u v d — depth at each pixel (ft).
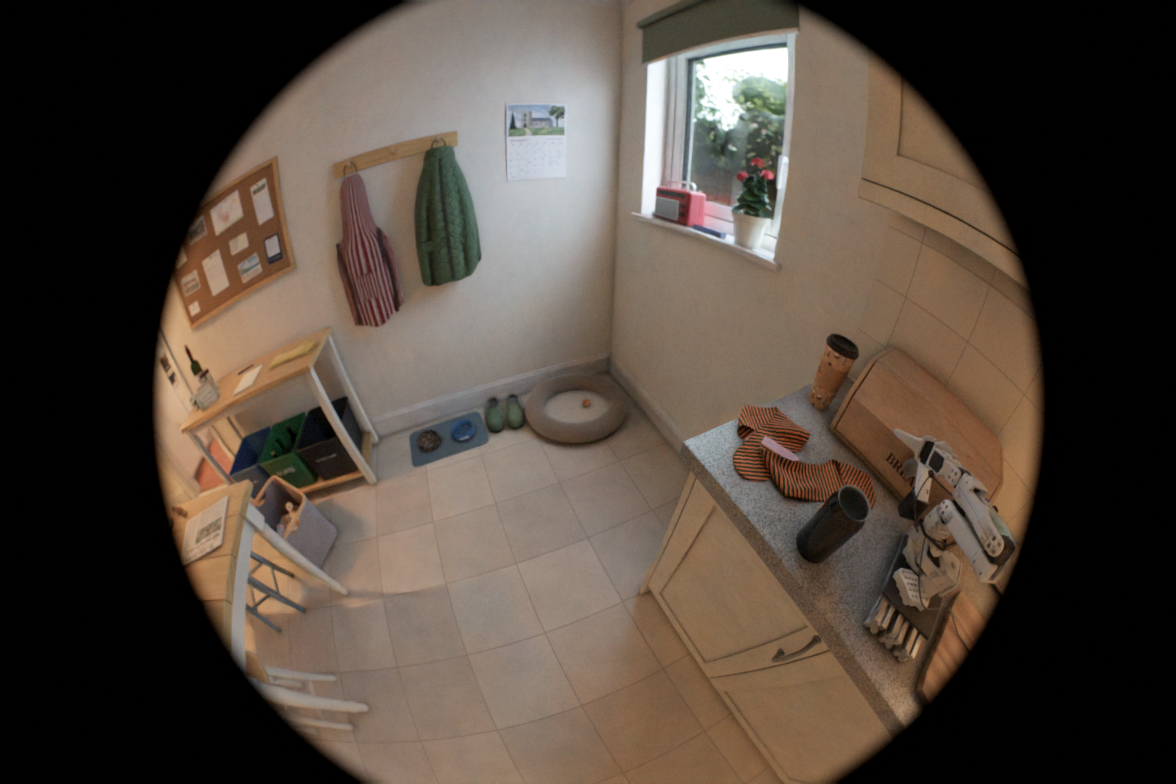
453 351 5.503
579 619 3.440
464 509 4.607
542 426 5.627
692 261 3.967
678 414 5.400
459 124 3.121
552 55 2.797
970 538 0.515
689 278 4.144
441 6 1.462
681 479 5.181
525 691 2.633
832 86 1.195
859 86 0.984
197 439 2.203
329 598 2.991
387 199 3.359
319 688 1.834
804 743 1.067
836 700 0.907
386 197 3.331
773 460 1.585
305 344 3.450
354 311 4.001
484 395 6.328
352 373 4.676
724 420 4.336
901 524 1.211
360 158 2.678
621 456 5.553
